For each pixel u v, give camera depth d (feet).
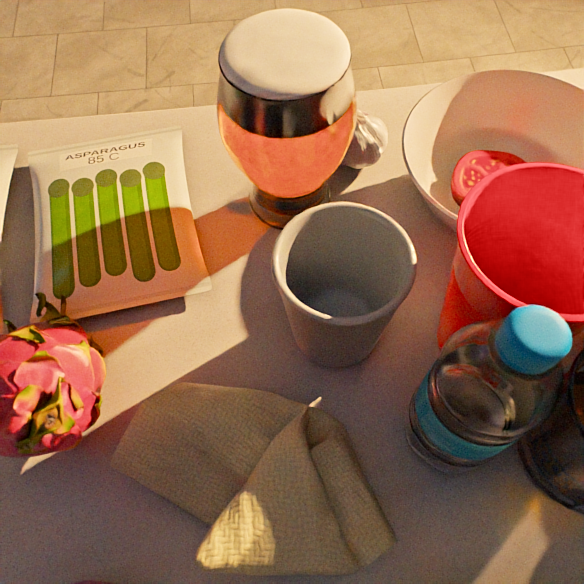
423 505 1.153
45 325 1.148
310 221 1.121
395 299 1.012
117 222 1.424
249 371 1.297
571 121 1.447
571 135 1.454
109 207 1.446
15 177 1.589
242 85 1.062
